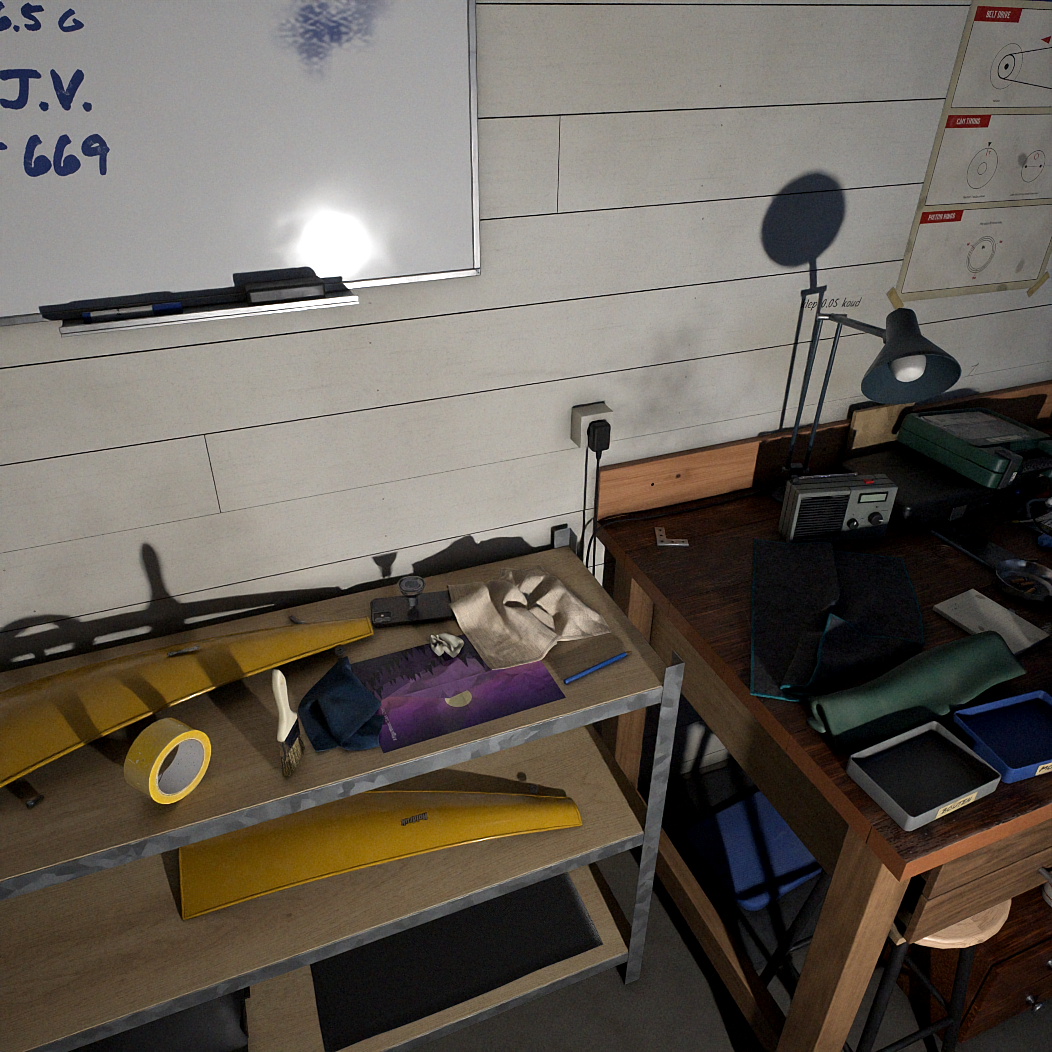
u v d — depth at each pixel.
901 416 1.879
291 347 1.326
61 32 1.020
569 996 1.809
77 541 1.350
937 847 1.073
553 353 1.509
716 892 2.010
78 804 1.166
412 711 1.321
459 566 1.668
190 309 1.219
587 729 1.782
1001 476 1.690
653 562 1.600
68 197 1.106
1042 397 2.064
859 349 1.784
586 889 1.890
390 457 1.489
